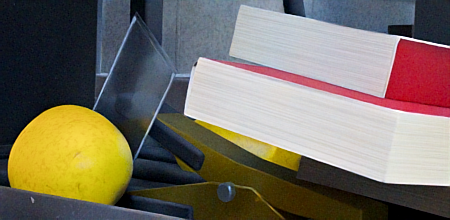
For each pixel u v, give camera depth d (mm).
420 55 399
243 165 482
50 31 866
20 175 478
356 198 456
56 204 377
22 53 844
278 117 378
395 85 394
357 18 2149
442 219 531
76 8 887
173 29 1703
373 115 345
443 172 364
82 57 896
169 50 1699
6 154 739
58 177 463
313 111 365
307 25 434
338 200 446
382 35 397
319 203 452
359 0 2150
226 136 639
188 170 652
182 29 1721
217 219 491
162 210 513
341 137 355
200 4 1753
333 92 365
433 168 359
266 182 472
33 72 854
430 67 403
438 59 405
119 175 469
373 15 2198
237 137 637
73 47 887
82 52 895
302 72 433
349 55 410
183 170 655
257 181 476
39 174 468
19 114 845
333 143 357
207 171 497
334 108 358
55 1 868
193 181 639
